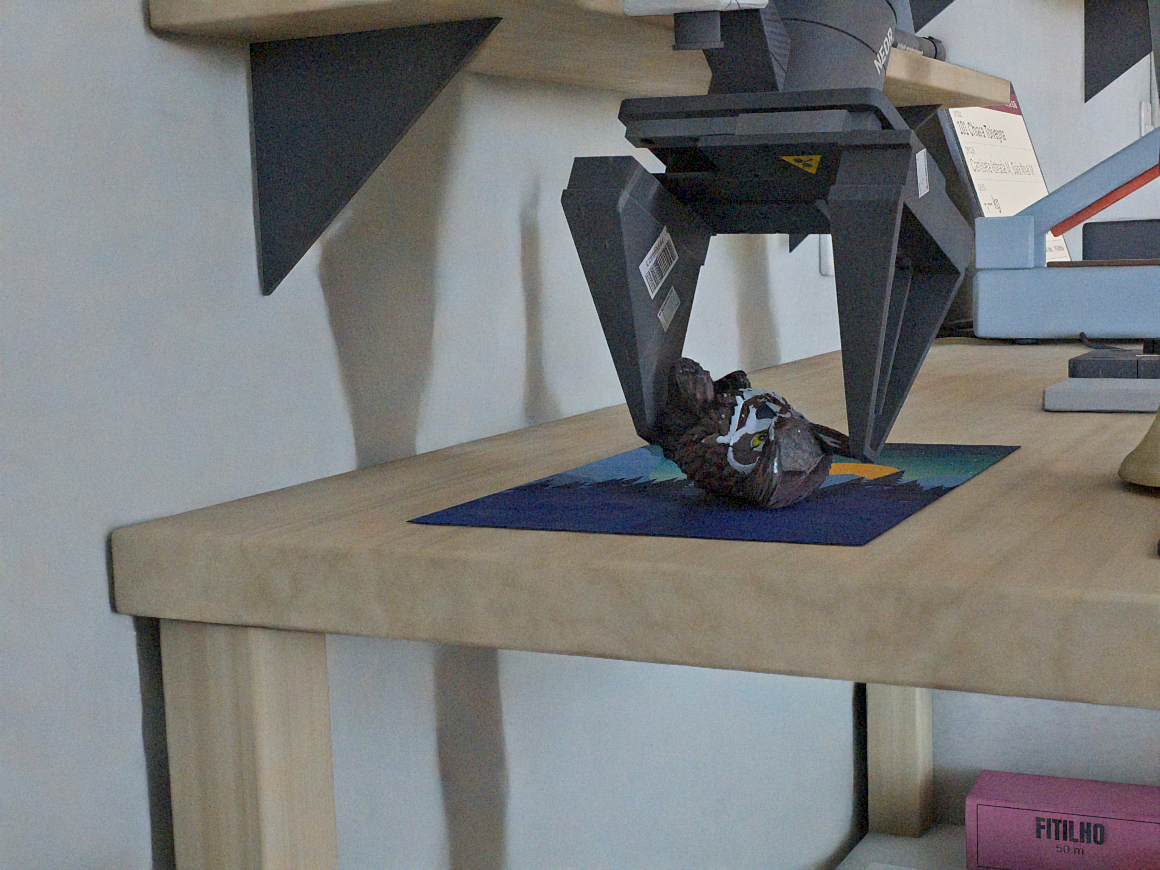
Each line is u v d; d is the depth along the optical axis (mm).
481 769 860
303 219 673
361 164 657
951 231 572
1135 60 2228
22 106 572
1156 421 608
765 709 1228
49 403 586
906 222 551
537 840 916
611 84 924
